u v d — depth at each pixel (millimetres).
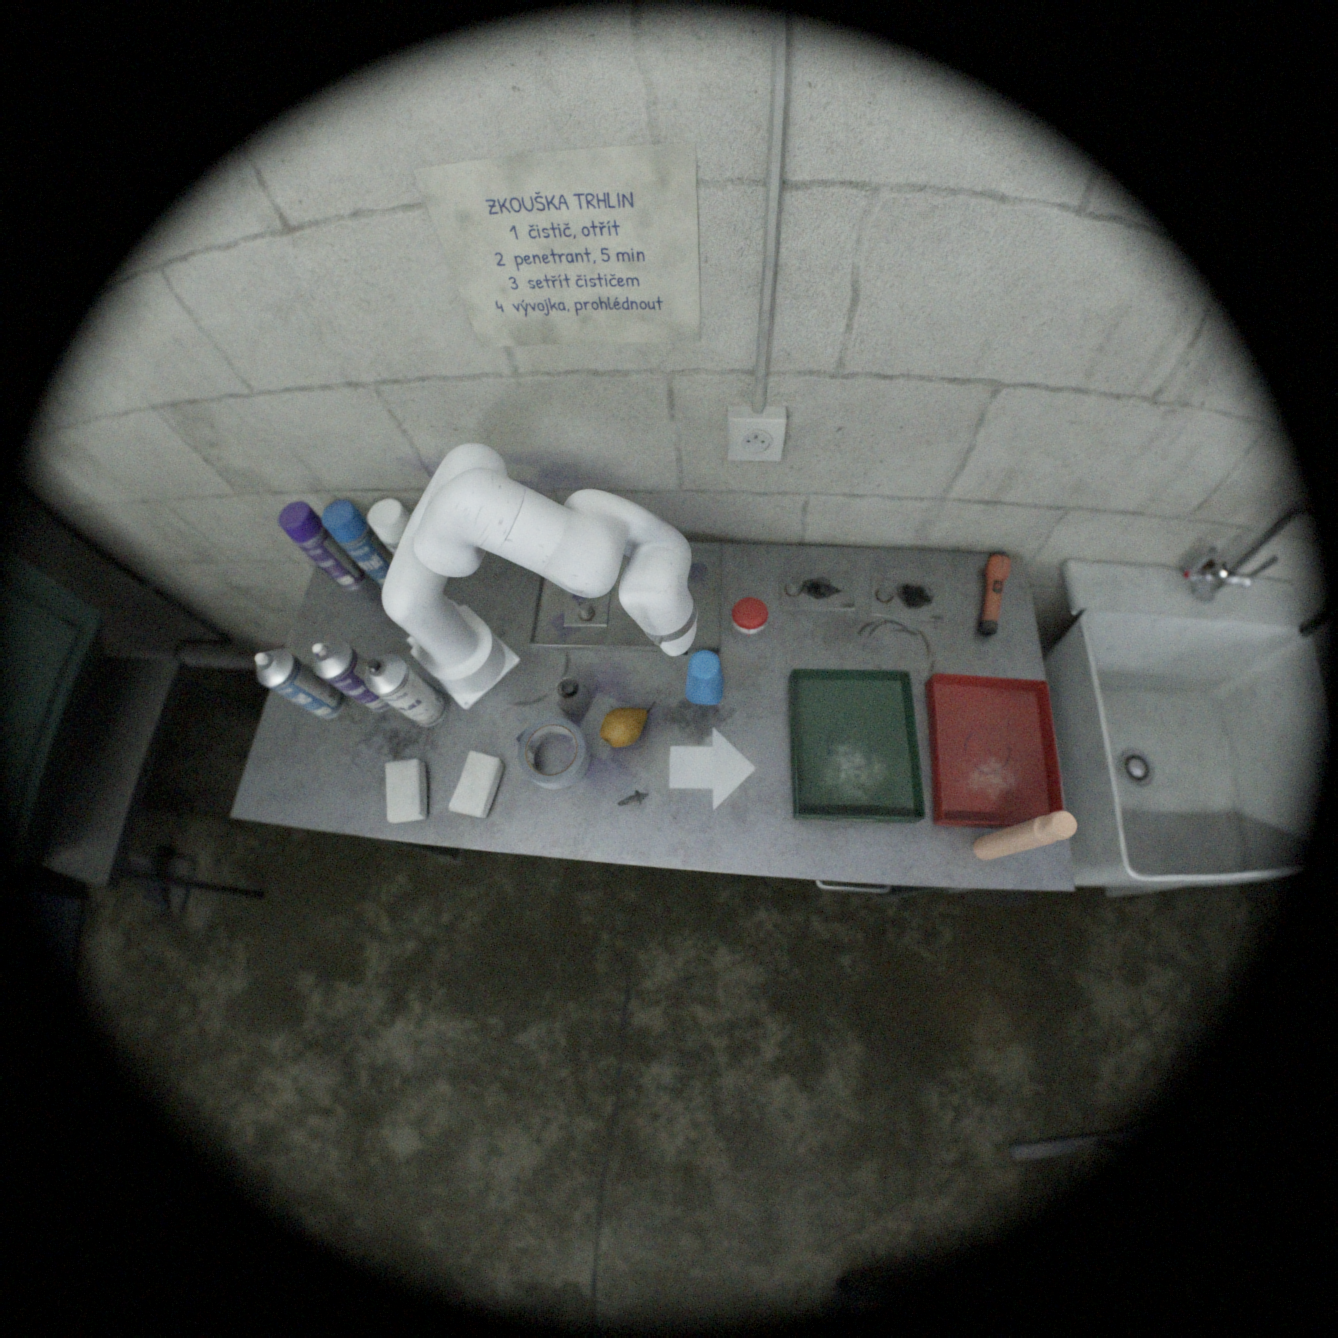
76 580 1535
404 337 764
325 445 975
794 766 899
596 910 1692
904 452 882
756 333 723
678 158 535
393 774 950
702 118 499
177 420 923
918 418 818
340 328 752
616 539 648
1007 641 985
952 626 1005
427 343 772
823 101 470
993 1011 1490
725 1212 1353
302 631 1114
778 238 606
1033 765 895
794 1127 1426
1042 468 871
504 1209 1388
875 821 876
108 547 1345
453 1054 1560
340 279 682
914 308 662
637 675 1017
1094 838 933
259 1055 1580
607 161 542
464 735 999
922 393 777
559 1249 1338
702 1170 1401
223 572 1430
